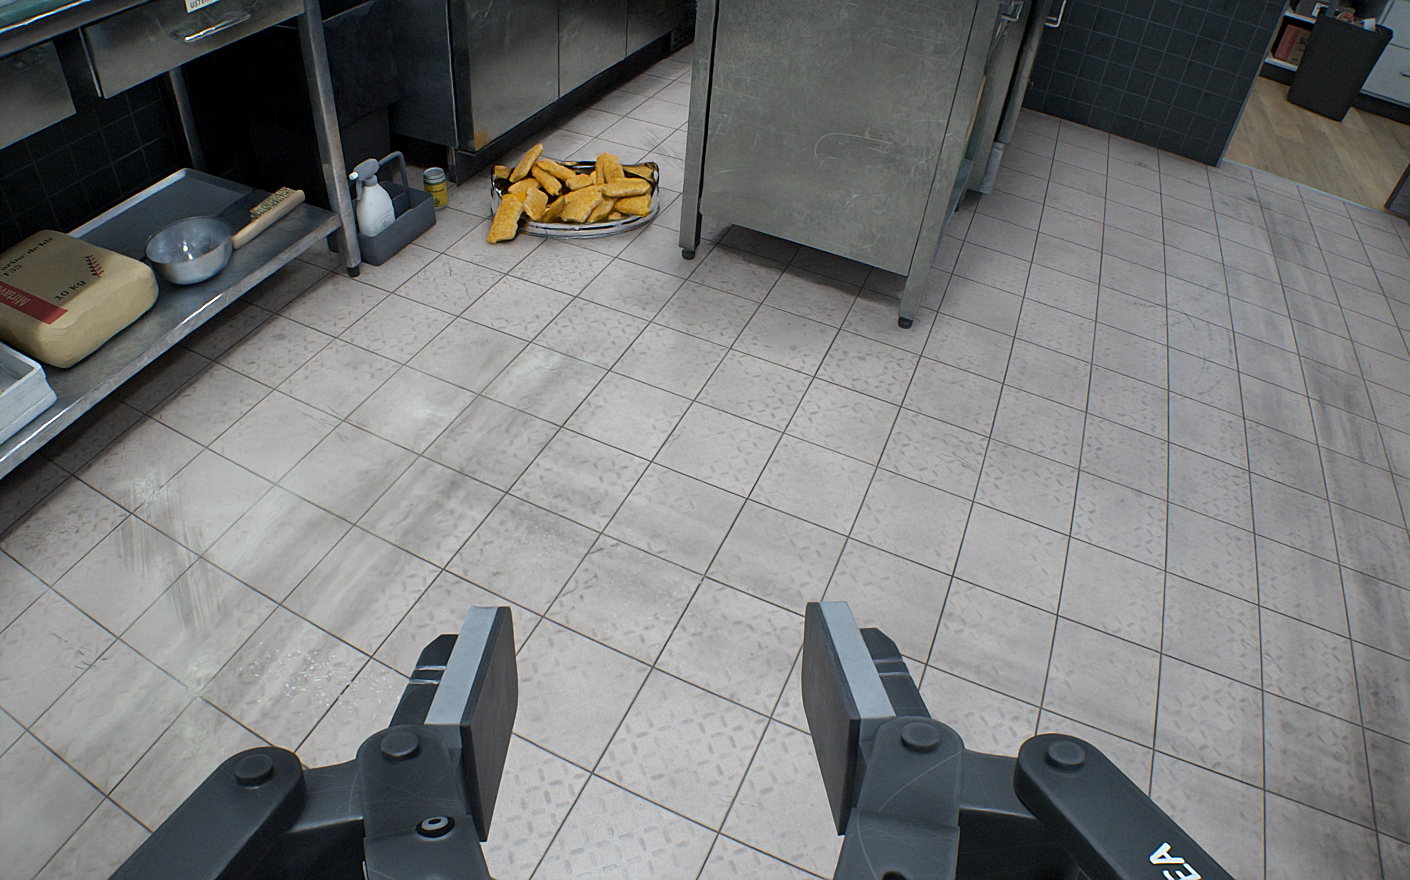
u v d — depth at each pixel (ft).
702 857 3.822
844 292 7.368
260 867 0.316
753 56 6.141
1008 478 5.818
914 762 0.340
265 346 6.355
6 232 5.861
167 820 0.294
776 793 4.083
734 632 4.781
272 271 6.144
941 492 5.682
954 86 5.636
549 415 5.991
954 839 0.275
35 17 3.668
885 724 0.366
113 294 5.163
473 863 0.267
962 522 5.493
